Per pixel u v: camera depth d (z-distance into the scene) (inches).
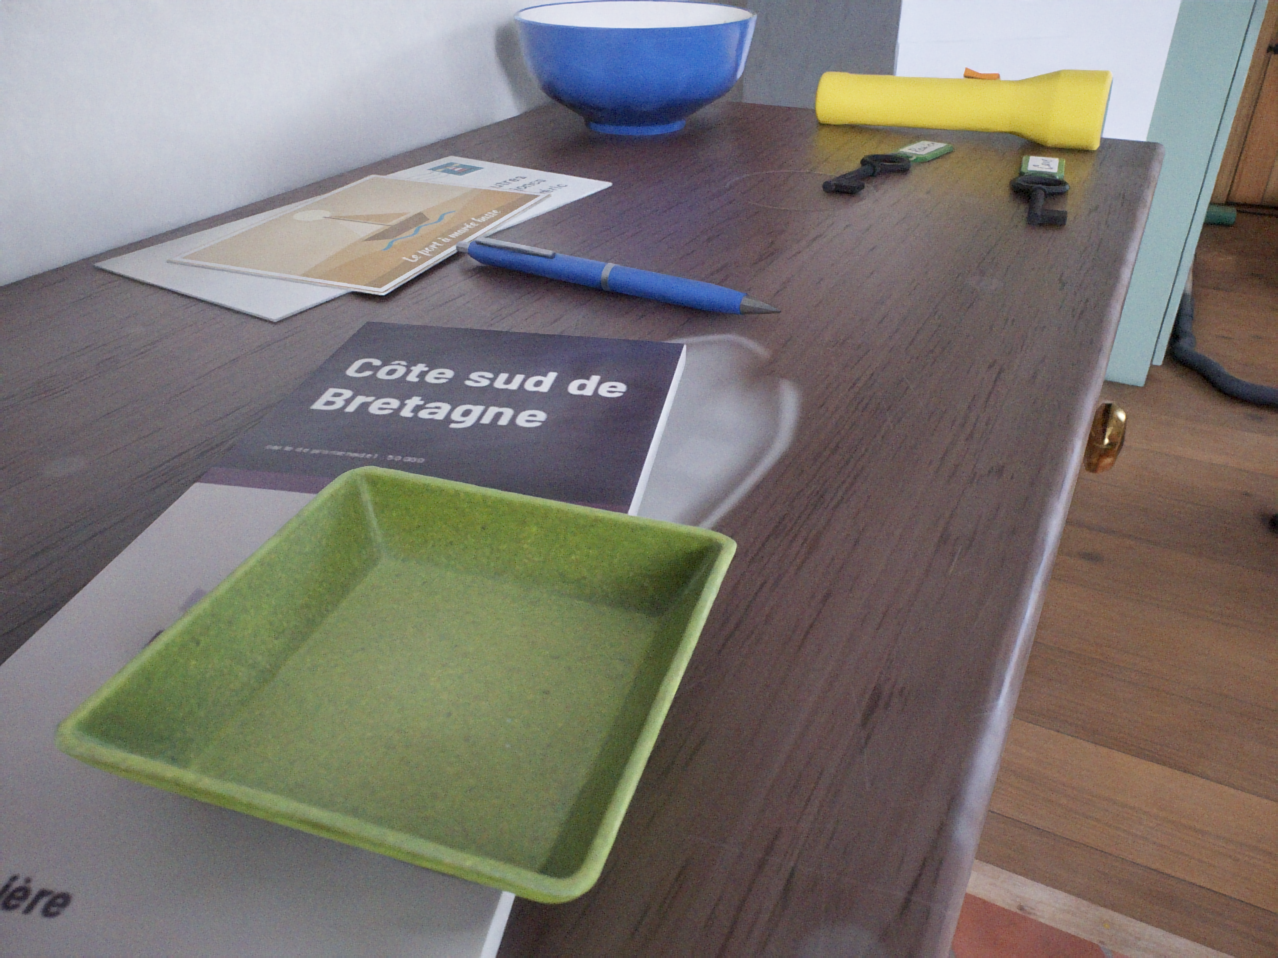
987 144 23.65
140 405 11.99
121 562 8.71
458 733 6.70
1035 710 51.68
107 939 5.63
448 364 12.24
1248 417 79.65
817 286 15.47
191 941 5.62
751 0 62.50
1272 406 81.30
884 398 12.16
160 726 6.40
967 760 7.19
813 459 10.89
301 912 5.77
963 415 11.77
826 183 19.97
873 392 12.30
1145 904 41.93
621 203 19.38
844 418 11.71
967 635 8.36
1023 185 19.84
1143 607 58.96
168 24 17.68
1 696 7.29
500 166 21.61
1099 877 43.06
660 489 10.31
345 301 14.92
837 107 24.87
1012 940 40.51
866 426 11.54
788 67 58.23
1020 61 47.59
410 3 22.94
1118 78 49.42
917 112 24.12
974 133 24.66
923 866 6.41
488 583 8.12
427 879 5.96
